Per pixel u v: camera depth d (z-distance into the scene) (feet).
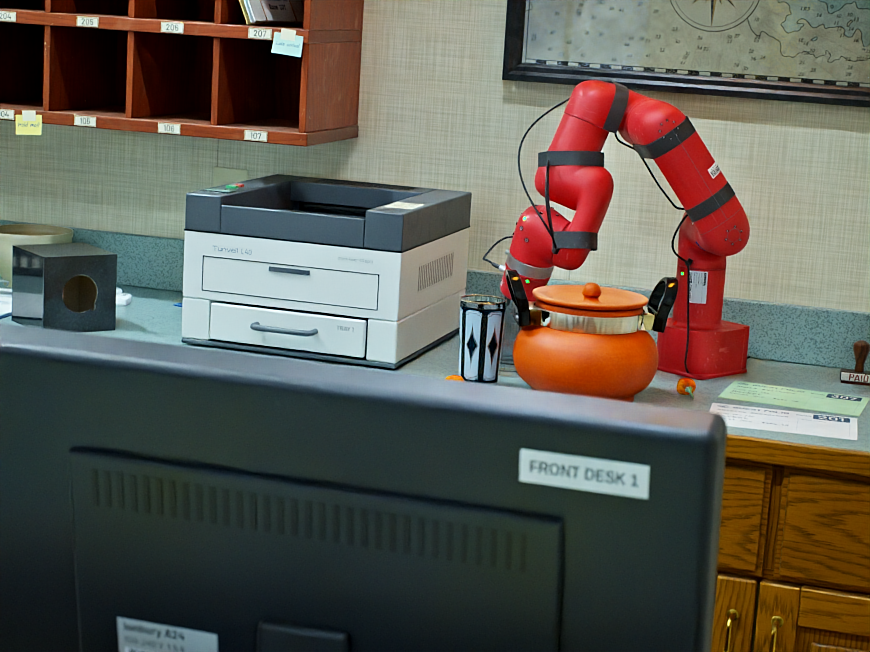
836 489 8.071
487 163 10.292
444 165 10.372
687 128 8.839
